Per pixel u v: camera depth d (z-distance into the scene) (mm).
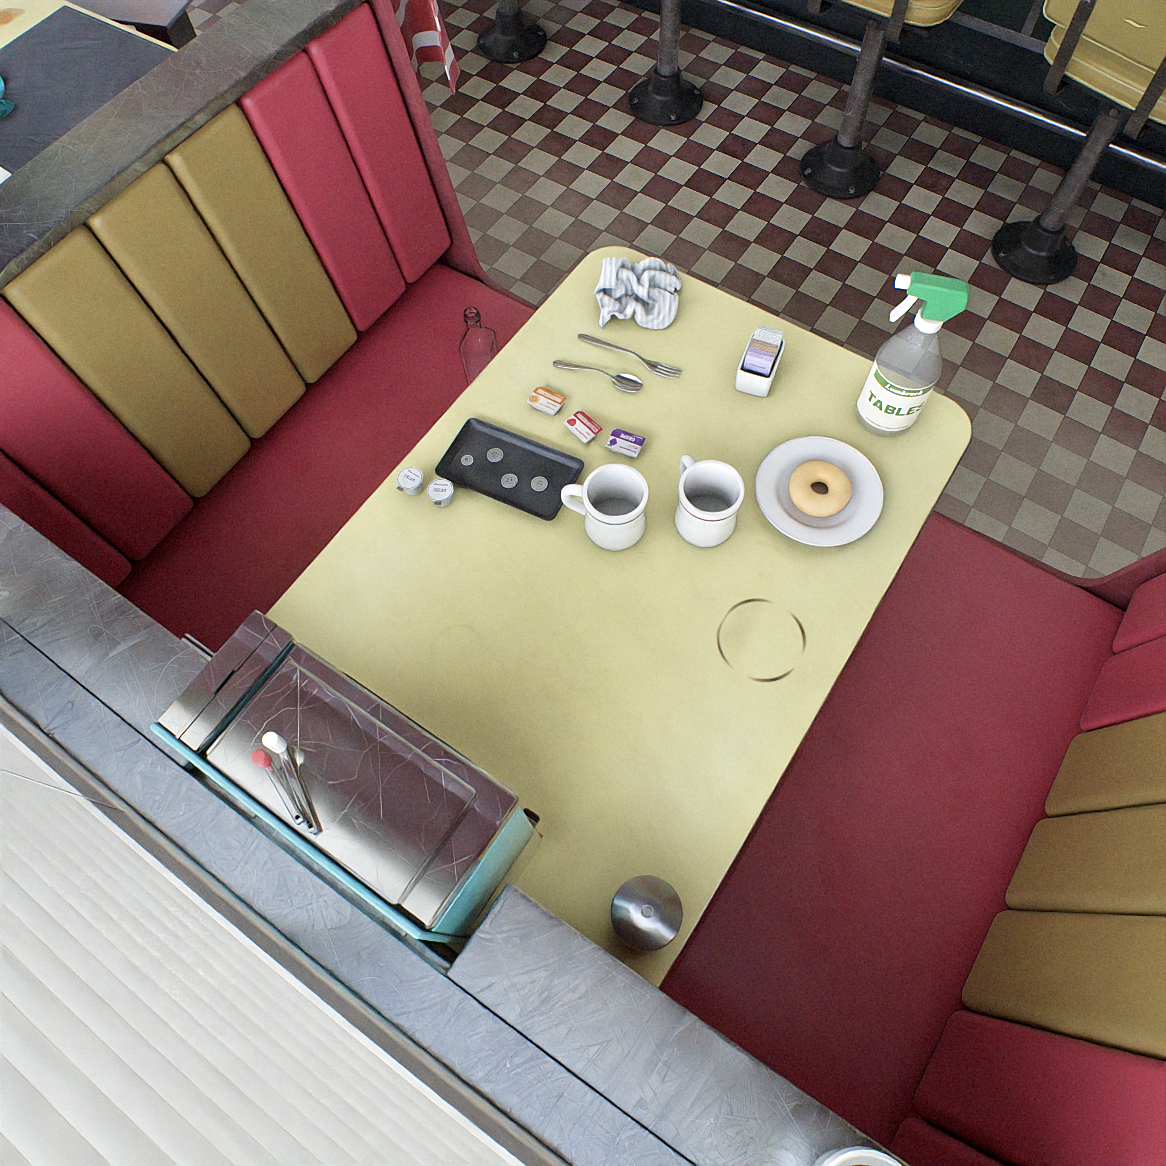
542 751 1055
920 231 2449
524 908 768
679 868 990
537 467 1233
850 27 2592
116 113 1161
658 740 1057
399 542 1189
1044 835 1166
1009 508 2039
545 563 1169
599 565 1165
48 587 924
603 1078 707
